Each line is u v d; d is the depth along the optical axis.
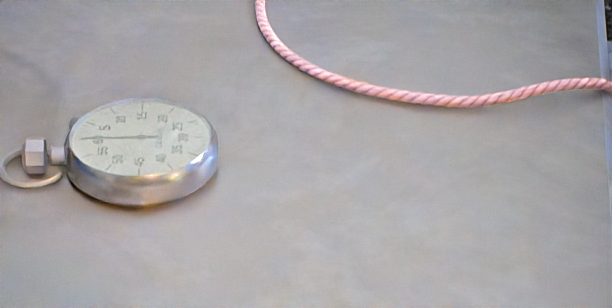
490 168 0.514
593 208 0.495
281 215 0.494
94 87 0.561
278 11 0.606
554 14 0.601
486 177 0.510
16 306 0.458
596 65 0.568
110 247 0.481
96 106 0.550
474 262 0.472
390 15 0.602
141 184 0.489
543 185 0.505
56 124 0.541
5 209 0.499
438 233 0.485
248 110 0.546
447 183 0.507
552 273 0.467
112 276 0.469
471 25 0.594
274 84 0.561
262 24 0.589
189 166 0.494
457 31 0.591
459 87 0.557
